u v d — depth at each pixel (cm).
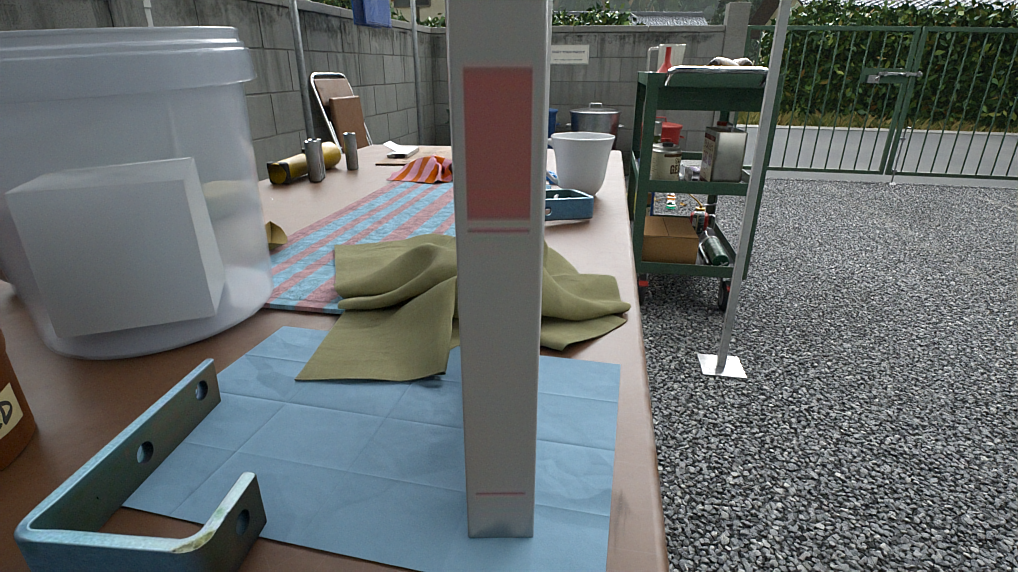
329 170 96.2
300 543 20.5
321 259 50.2
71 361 33.4
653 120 180.9
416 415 28.2
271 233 55.4
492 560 19.9
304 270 47.4
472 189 15.4
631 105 451.7
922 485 119.6
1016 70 902.0
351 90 314.0
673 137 418.9
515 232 15.9
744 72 163.4
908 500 115.7
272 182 84.9
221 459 25.0
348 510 22.1
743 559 102.2
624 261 51.0
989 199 392.4
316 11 278.3
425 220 62.8
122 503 22.2
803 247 282.2
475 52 13.9
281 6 250.3
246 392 30.2
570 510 22.2
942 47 909.8
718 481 122.1
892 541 106.1
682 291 225.9
